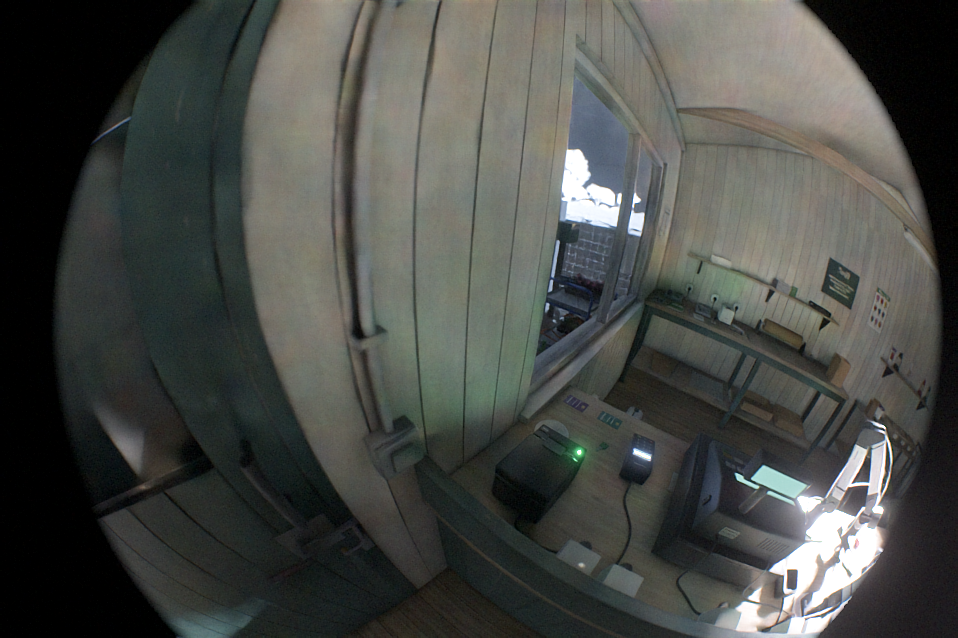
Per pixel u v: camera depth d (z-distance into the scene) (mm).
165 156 71
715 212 1970
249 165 155
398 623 686
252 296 201
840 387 1012
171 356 135
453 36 230
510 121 380
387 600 684
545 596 373
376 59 175
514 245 519
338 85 179
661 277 2573
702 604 268
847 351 1129
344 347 321
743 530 300
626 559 440
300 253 237
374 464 407
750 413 1820
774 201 1484
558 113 459
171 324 131
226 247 163
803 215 1287
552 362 1056
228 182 140
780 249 1590
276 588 266
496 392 680
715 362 2368
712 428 1979
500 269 514
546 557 348
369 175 244
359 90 199
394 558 606
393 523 540
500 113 358
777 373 1852
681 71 795
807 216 1254
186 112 66
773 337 1842
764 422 1685
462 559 729
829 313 1194
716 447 558
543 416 891
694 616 246
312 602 360
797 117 613
